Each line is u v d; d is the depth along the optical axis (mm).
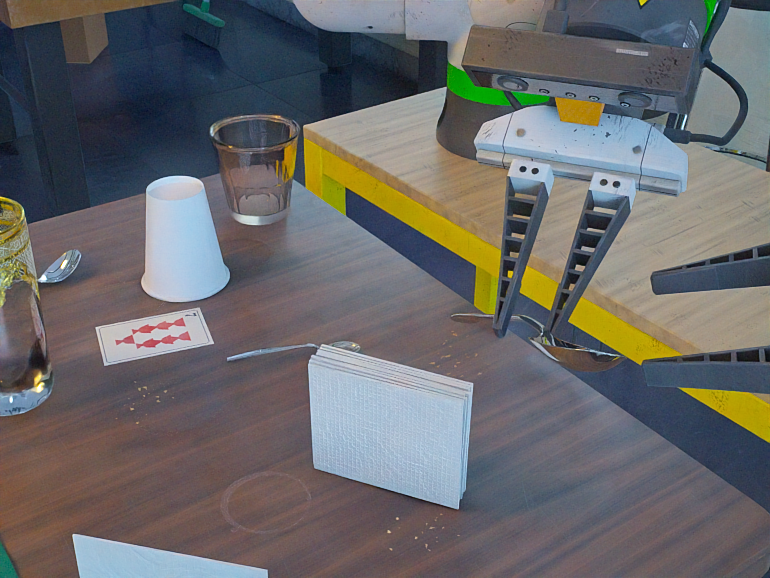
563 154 571
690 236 953
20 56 2360
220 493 654
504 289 563
